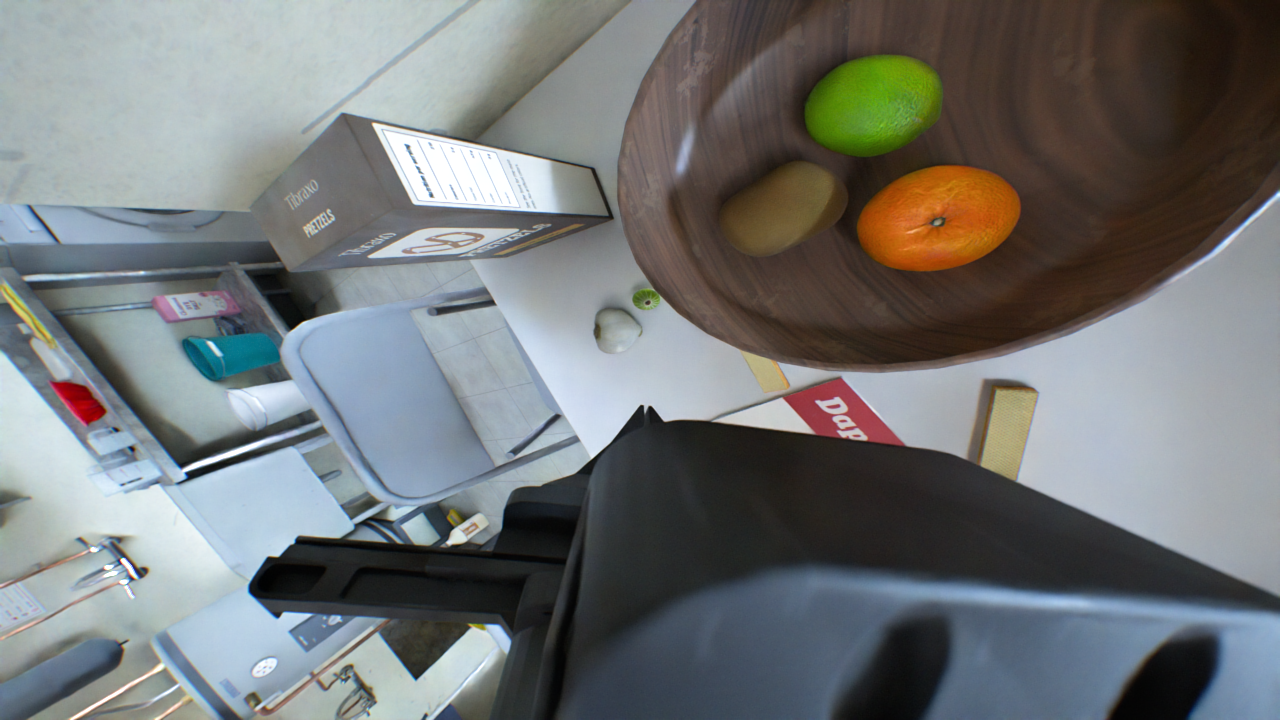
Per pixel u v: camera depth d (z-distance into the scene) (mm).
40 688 1281
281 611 88
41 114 201
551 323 387
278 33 198
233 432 1965
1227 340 184
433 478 701
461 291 707
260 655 1436
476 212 204
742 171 239
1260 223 166
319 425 1784
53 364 1528
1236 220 126
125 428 1403
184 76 205
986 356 172
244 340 1781
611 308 325
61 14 162
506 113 314
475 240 270
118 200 283
